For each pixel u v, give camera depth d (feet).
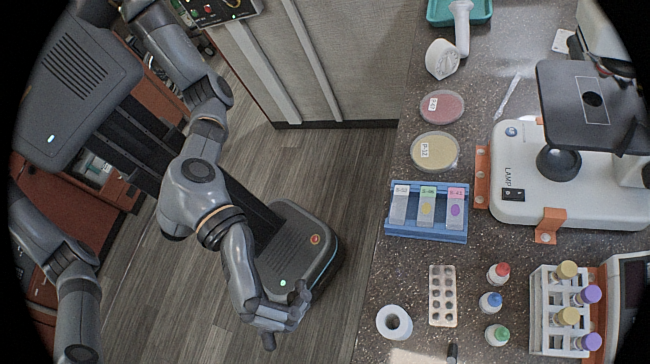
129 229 6.975
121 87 1.643
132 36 7.878
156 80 6.975
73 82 1.415
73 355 0.865
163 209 1.166
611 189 1.216
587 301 0.930
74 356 0.864
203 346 4.839
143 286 5.933
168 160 2.709
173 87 9.505
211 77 1.910
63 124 1.462
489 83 1.944
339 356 4.104
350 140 5.974
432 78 2.132
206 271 5.578
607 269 1.131
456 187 1.567
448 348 1.178
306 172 5.948
